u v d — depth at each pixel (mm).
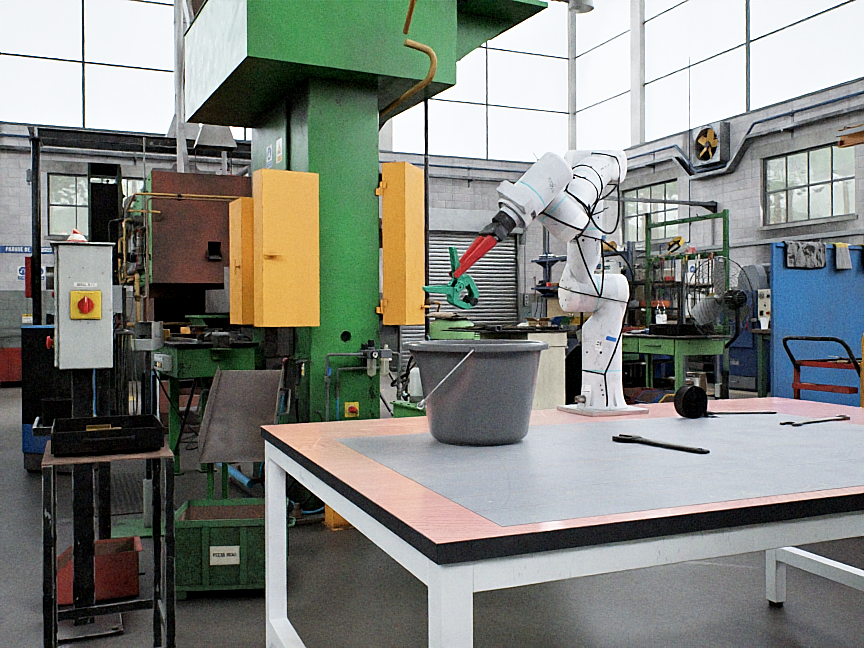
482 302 15835
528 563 1206
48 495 2080
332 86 4364
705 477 1579
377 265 4485
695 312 6259
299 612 2971
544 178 2083
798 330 5205
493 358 1906
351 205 4415
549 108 16607
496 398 1925
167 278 6997
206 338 5206
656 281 9281
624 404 2597
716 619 2884
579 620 2881
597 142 16047
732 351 11361
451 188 15622
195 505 3446
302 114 4396
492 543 1173
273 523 2300
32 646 2679
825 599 3078
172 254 7012
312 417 4319
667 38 14129
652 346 6728
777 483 1521
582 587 3226
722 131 12559
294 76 4310
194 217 7082
